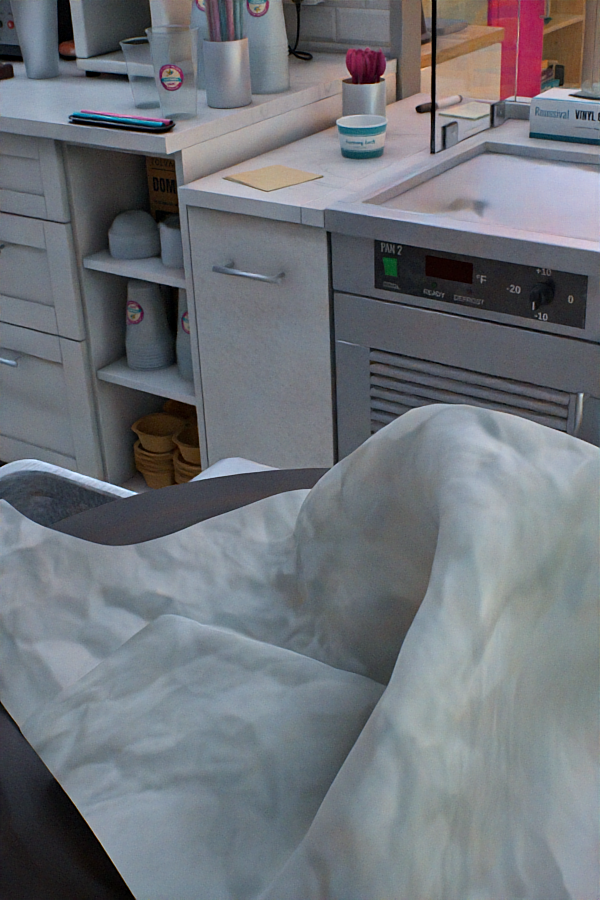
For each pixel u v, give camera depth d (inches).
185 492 25.52
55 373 100.19
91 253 94.48
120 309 98.84
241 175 84.43
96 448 101.12
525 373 74.14
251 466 29.72
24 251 96.24
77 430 101.15
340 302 79.93
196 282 86.45
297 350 83.71
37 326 98.64
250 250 82.45
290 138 93.92
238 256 83.27
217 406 90.33
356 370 81.50
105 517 24.73
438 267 74.48
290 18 108.76
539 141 89.56
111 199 94.92
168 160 94.66
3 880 16.33
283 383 85.68
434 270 74.73
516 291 72.12
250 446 90.09
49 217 92.63
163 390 94.56
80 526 24.46
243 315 85.21
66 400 100.81
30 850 16.79
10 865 16.56
